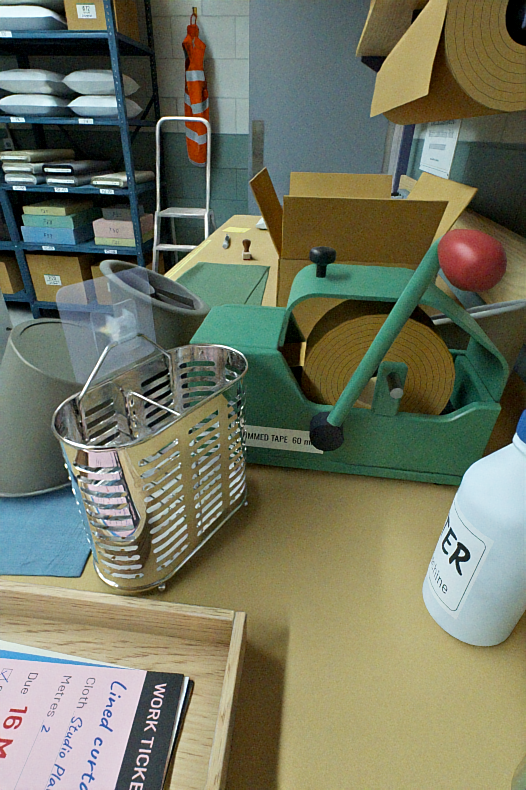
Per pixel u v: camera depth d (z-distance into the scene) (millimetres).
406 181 1609
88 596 303
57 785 238
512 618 293
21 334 425
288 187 2845
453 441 419
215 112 2799
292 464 464
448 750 263
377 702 285
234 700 257
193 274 1102
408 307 331
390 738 268
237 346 412
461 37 423
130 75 2757
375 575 367
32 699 274
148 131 2914
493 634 302
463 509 279
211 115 2811
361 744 265
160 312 559
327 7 2338
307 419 430
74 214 2837
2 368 411
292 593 351
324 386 447
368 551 388
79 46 2596
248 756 259
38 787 237
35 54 2748
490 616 291
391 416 415
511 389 644
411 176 1768
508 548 258
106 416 432
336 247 629
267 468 482
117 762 247
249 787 247
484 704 285
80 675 286
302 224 599
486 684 296
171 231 3252
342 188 901
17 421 398
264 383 414
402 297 332
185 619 298
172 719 265
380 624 330
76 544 387
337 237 613
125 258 3101
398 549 391
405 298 330
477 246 233
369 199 557
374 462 447
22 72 2424
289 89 2561
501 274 233
